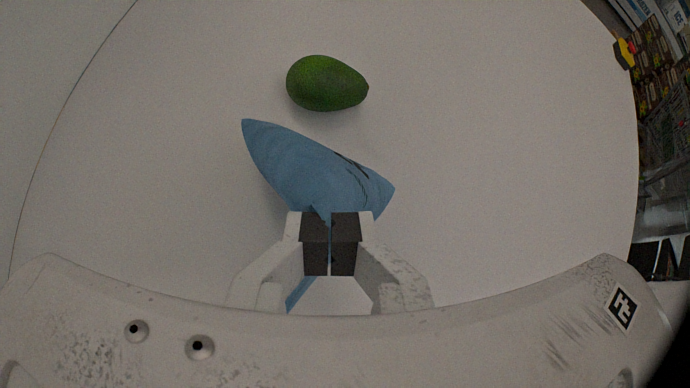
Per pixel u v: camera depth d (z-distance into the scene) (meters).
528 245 0.266
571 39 0.347
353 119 0.337
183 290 0.295
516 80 0.333
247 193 0.323
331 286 0.286
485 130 0.317
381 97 0.342
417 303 0.051
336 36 0.372
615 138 0.277
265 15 0.393
